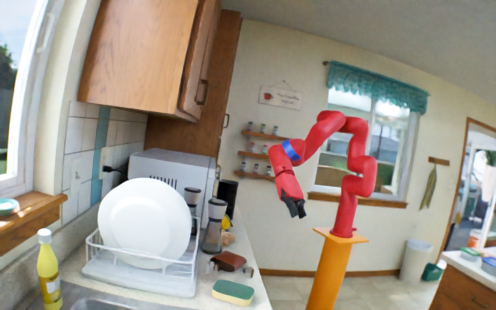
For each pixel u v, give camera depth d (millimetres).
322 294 1299
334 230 1331
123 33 689
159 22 700
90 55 682
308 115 2542
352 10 1823
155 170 1130
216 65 1625
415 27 1772
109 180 1073
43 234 431
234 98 2445
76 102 685
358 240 1268
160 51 709
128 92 708
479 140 5174
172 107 727
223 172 2489
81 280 595
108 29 682
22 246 472
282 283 2492
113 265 717
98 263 701
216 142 1666
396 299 2260
